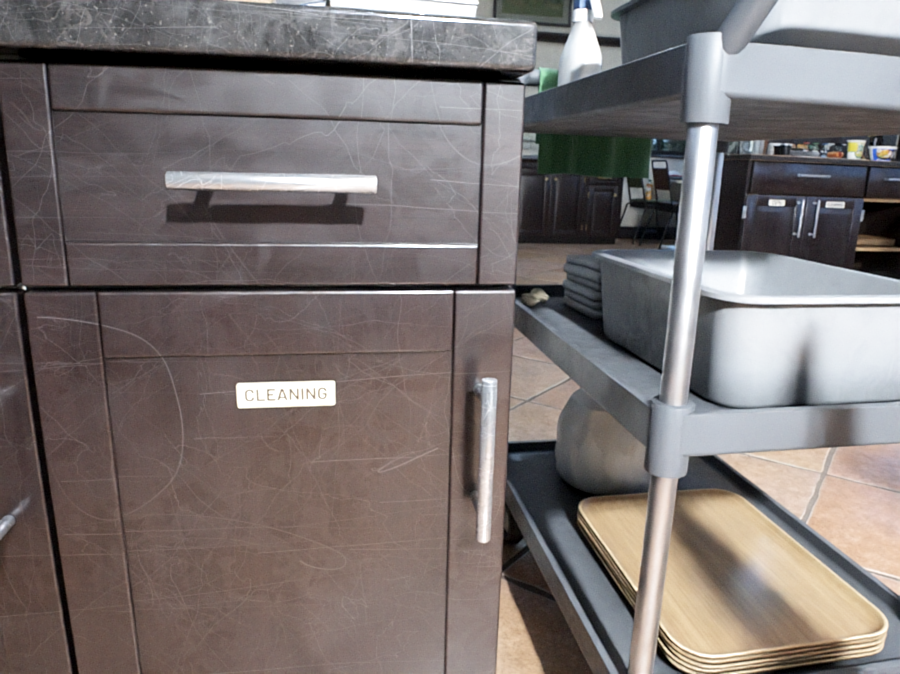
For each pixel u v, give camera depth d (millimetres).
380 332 528
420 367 545
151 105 458
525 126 1092
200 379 515
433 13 481
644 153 1353
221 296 498
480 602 608
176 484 532
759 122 818
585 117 850
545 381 2456
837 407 678
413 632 607
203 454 530
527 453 1425
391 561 585
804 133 978
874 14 638
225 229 491
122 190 471
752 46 566
